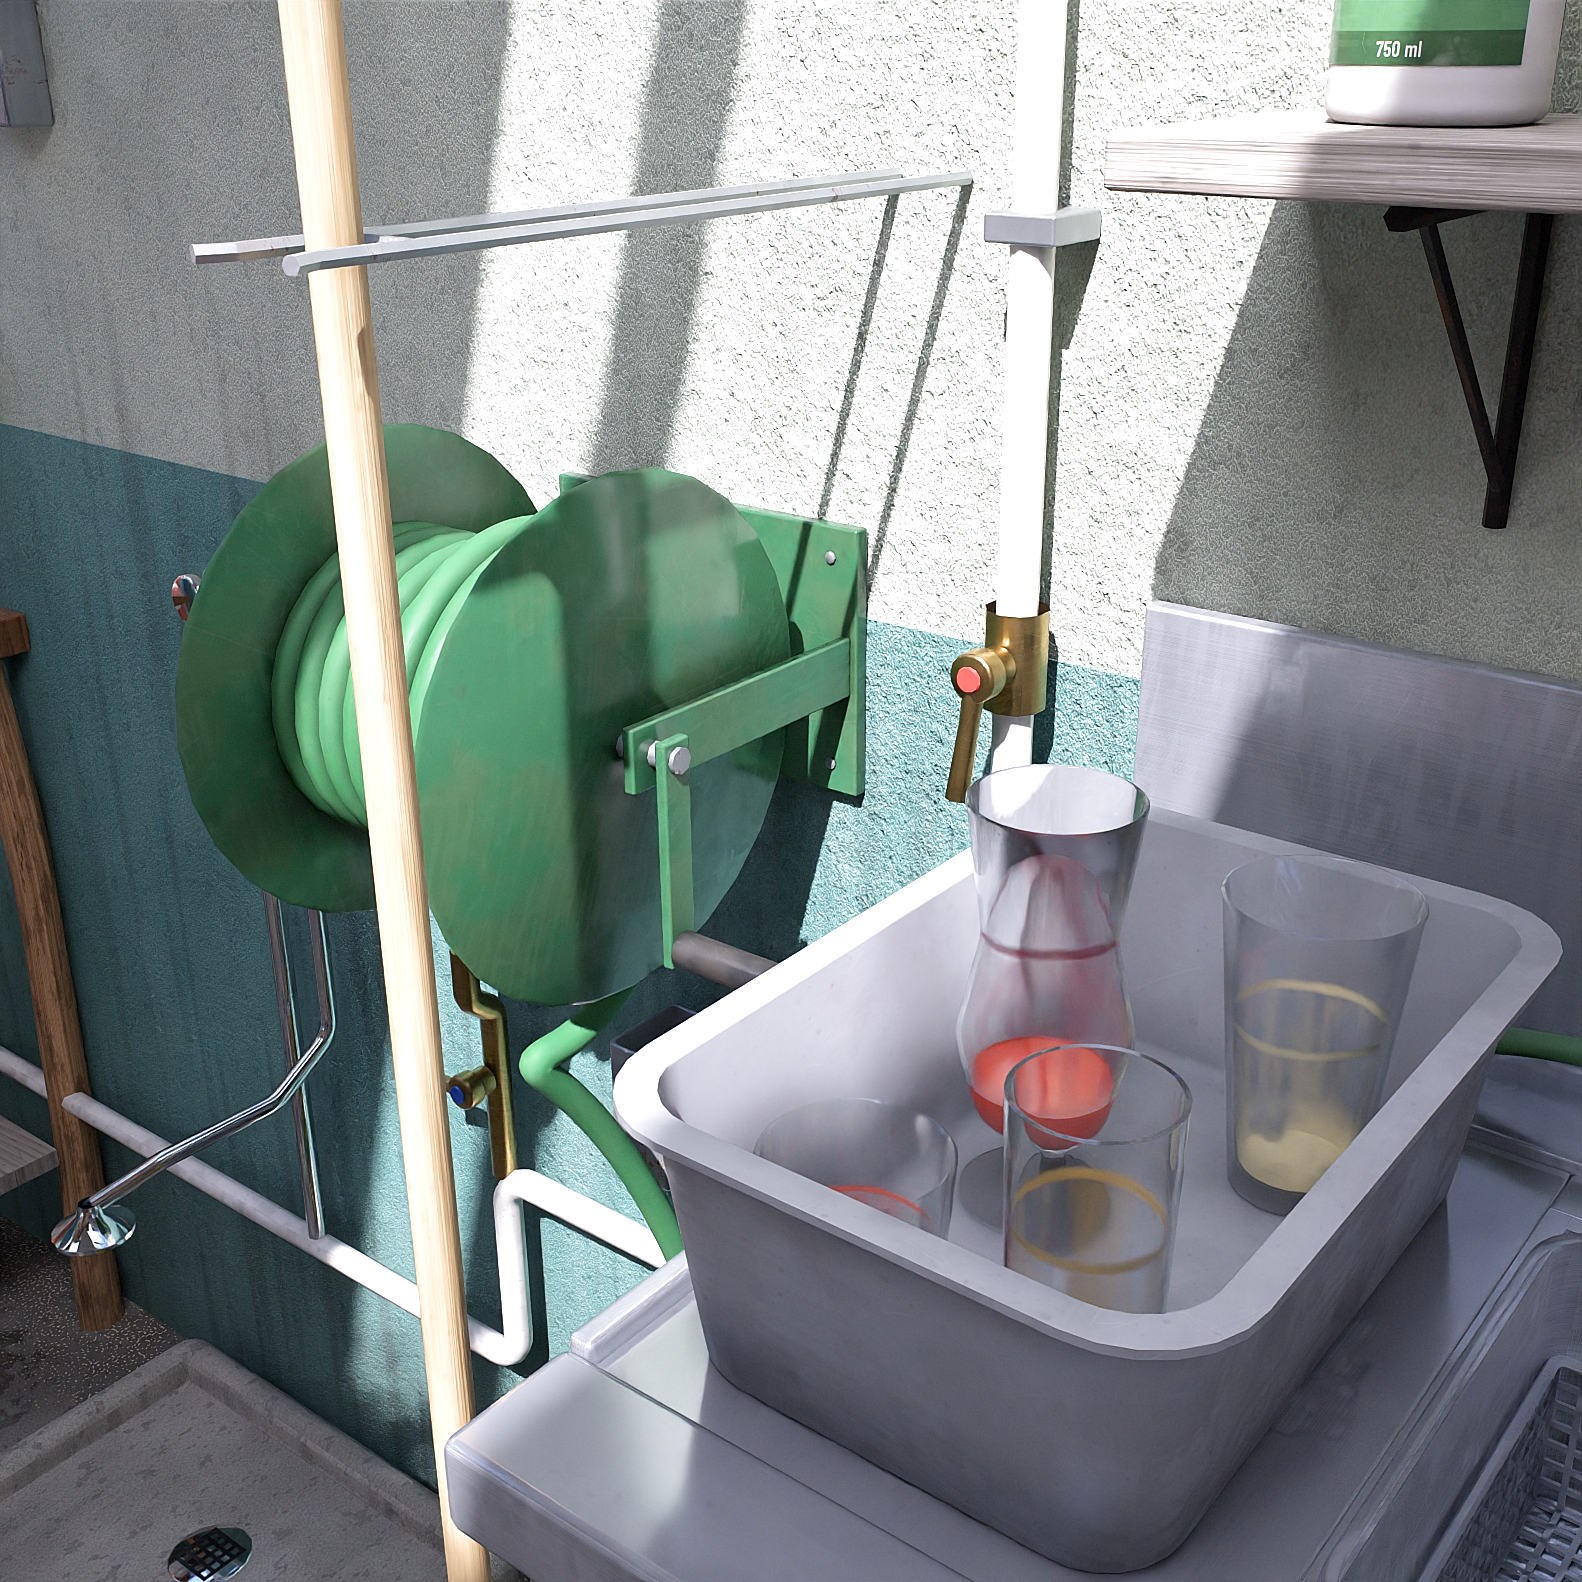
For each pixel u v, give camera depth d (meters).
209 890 1.777
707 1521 0.669
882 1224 0.627
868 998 0.827
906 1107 0.865
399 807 0.816
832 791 1.233
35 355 1.673
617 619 1.021
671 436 1.225
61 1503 1.841
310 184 0.712
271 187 1.397
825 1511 0.673
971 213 1.033
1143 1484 0.622
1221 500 0.993
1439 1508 0.752
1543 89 0.740
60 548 1.748
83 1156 2.057
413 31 1.255
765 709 1.111
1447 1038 0.738
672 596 1.054
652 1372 0.750
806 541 1.163
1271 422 0.962
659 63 1.135
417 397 1.370
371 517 0.765
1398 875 0.877
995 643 1.050
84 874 1.924
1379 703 0.957
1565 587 0.896
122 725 1.781
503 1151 1.536
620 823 1.065
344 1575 1.753
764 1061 0.773
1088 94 0.968
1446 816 0.953
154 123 1.461
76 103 1.515
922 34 1.017
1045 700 1.069
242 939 1.768
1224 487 0.990
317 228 0.718
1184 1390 0.602
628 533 1.012
